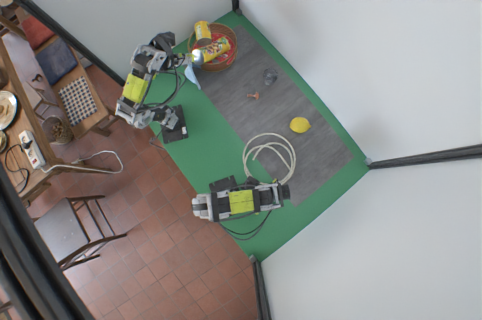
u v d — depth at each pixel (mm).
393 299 355
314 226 956
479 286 263
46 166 1037
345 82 840
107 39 796
